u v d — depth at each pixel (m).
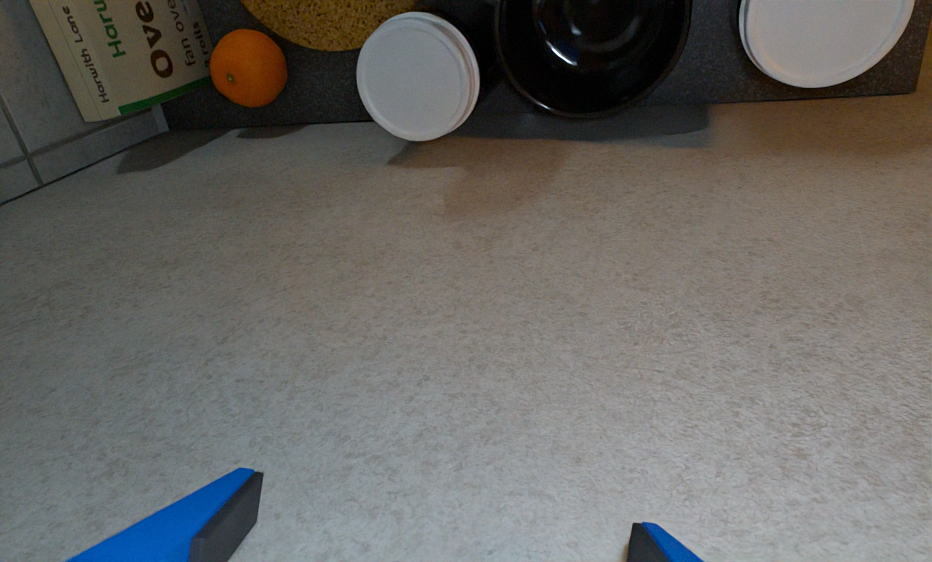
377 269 0.298
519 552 0.155
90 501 0.188
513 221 0.327
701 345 0.217
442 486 0.176
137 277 0.324
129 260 0.344
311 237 0.341
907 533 0.147
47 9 0.431
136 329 0.276
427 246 0.313
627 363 0.214
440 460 0.185
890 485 0.159
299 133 0.542
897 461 0.165
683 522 0.156
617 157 0.392
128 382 0.241
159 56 0.492
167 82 0.499
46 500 0.191
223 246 0.345
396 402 0.211
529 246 0.300
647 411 0.192
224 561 0.109
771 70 0.331
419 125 0.399
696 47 0.450
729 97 0.460
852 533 0.148
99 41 0.442
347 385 0.222
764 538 0.150
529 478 0.175
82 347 0.268
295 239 0.341
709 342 0.218
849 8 0.310
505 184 0.375
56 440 0.215
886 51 0.314
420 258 0.303
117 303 0.300
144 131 0.585
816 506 0.156
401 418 0.203
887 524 0.149
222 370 0.240
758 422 0.183
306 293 0.286
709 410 0.190
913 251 0.254
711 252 0.273
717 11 0.436
